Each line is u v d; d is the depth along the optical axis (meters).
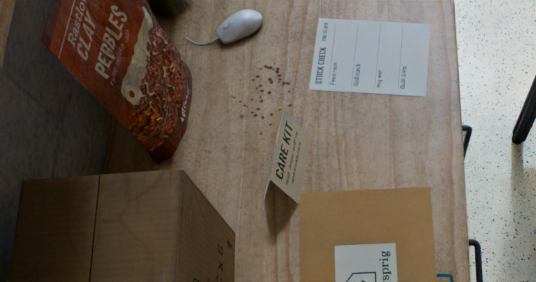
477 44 1.930
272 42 0.892
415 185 0.826
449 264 0.796
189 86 0.858
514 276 1.719
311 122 0.854
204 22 0.903
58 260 0.570
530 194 1.787
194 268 0.623
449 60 0.880
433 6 0.907
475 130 1.845
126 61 0.693
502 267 1.727
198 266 0.637
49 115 0.700
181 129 0.841
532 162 1.815
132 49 0.702
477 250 0.896
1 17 0.352
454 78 0.872
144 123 0.754
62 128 0.730
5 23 0.356
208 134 0.851
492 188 1.793
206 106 0.863
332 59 0.881
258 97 0.866
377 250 0.619
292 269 0.796
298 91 0.868
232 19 0.876
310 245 0.622
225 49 0.889
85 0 0.612
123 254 0.570
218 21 0.904
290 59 0.883
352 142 0.845
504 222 1.764
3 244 0.612
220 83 0.873
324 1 0.911
